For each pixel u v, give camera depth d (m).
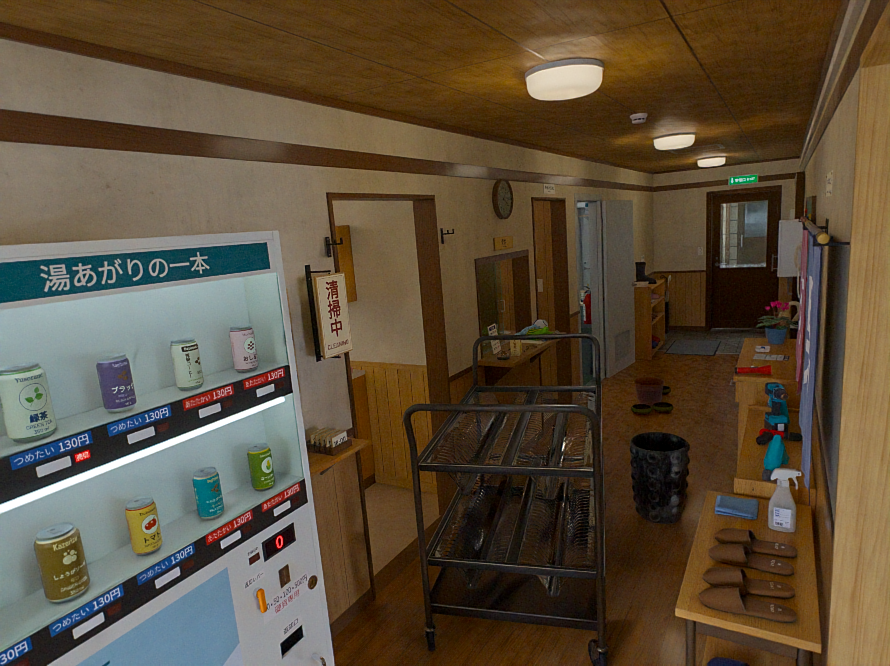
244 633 1.269
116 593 1.017
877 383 1.318
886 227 1.253
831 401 1.797
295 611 1.403
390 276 3.804
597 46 2.036
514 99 2.799
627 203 6.606
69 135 1.595
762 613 1.691
